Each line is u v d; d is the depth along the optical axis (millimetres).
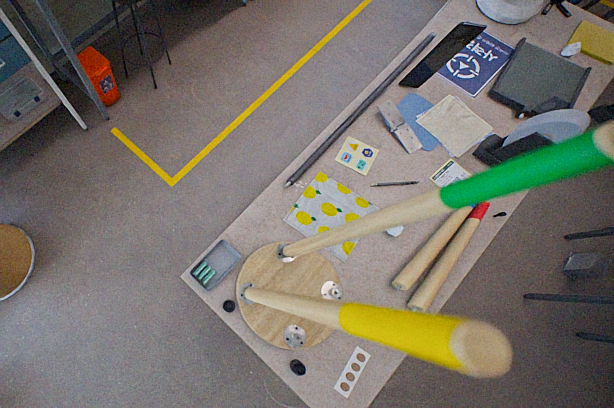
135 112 1505
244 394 1117
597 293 1170
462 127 604
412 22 1603
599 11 1574
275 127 1447
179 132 1461
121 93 1543
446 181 573
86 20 1443
